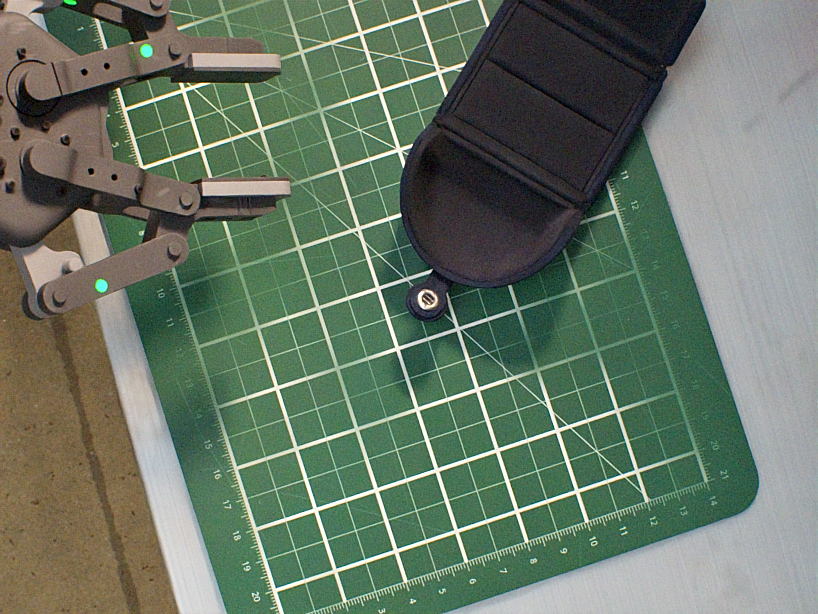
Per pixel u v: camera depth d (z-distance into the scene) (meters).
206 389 0.916
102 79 0.809
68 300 0.800
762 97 0.932
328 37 0.932
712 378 0.915
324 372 0.916
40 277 0.804
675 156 0.929
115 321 0.922
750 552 0.910
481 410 0.914
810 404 0.917
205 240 0.923
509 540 0.908
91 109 0.812
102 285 0.806
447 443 0.913
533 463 0.912
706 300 0.922
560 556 0.907
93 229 0.926
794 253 0.924
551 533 0.909
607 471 0.911
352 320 0.919
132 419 0.917
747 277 0.923
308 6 0.934
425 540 0.908
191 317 0.919
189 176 0.926
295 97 0.929
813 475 0.914
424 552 0.908
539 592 0.909
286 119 0.928
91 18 0.933
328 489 0.911
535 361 0.916
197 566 0.911
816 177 0.928
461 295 0.920
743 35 0.935
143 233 0.923
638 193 0.924
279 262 0.921
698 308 0.919
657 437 0.913
